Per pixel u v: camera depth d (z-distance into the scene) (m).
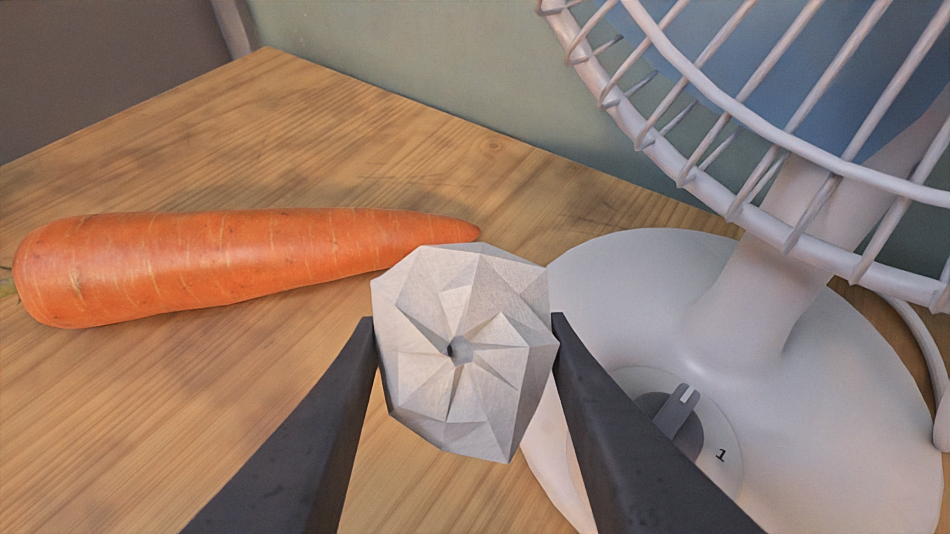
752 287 0.185
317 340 0.274
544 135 0.423
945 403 0.174
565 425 0.222
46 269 0.236
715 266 0.278
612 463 0.081
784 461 0.203
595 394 0.097
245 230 0.264
